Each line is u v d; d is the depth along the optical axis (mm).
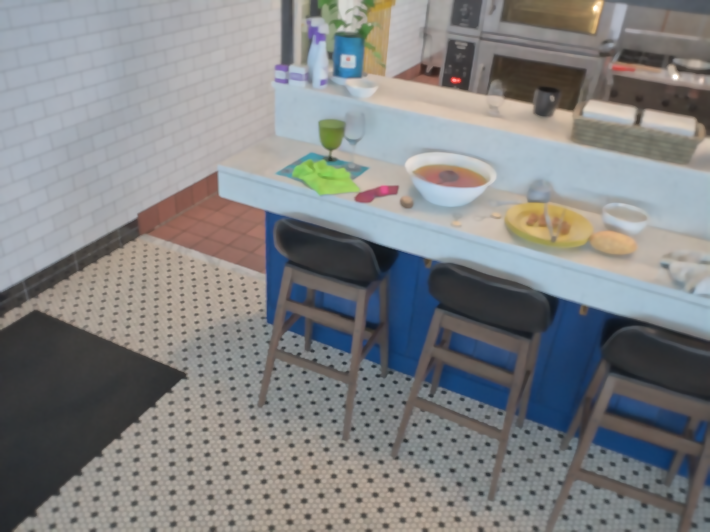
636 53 4199
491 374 2087
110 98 3097
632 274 1770
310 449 2326
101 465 2203
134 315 2953
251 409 2481
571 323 2245
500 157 2165
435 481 2237
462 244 1953
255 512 2080
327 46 7394
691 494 1874
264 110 4394
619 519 2150
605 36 3563
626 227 1885
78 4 2774
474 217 2016
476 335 2084
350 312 2701
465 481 2246
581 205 2115
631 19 4392
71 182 3024
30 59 2638
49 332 2797
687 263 1760
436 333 2131
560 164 2083
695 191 1934
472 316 2018
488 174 2111
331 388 2614
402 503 2148
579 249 1877
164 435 2338
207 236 3642
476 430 2154
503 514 2137
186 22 3429
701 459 1839
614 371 1880
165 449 2282
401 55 6446
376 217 2052
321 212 2144
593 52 3632
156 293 3118
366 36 2338
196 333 2868
